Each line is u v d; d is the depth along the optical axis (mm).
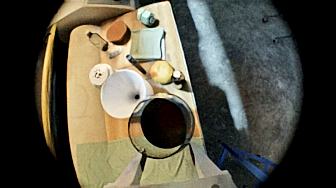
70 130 351
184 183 87
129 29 435
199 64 1330
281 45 1252
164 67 349
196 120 343
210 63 1317
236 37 1340
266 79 1205
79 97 363
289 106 1114
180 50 393
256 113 1154
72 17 401
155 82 381
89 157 324
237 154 724
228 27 1377
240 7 1415
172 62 387
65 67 487
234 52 1308
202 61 1333
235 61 1287
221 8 1442
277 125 1098
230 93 1228
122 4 430
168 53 395
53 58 389
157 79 353
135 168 133
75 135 338
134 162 145
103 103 273
